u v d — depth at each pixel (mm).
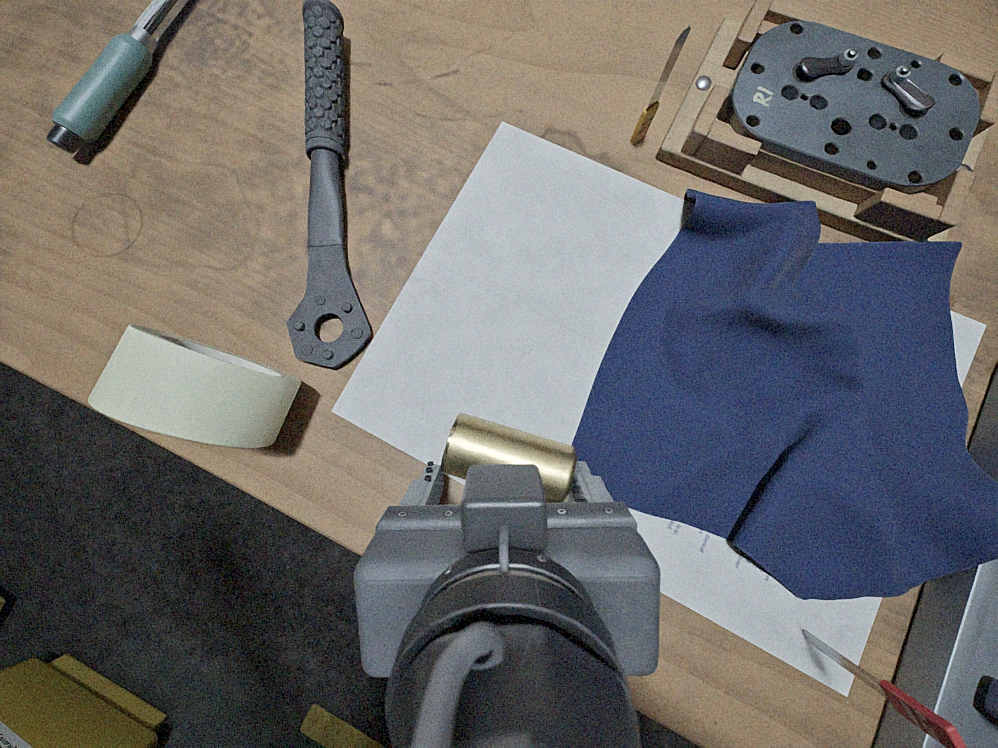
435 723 63
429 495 225
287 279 340
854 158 296
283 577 1116
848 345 272
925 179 292
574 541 151
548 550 146
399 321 327
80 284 346
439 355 321
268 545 1131
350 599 1101
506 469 169
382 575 139
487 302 327
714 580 288
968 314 316
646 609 138
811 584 277
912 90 297
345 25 380
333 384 324
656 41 365
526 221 337
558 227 336
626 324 317
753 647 283
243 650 1089
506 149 349
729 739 275
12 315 343
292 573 1117
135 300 342
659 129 351
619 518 168
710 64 342
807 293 317
